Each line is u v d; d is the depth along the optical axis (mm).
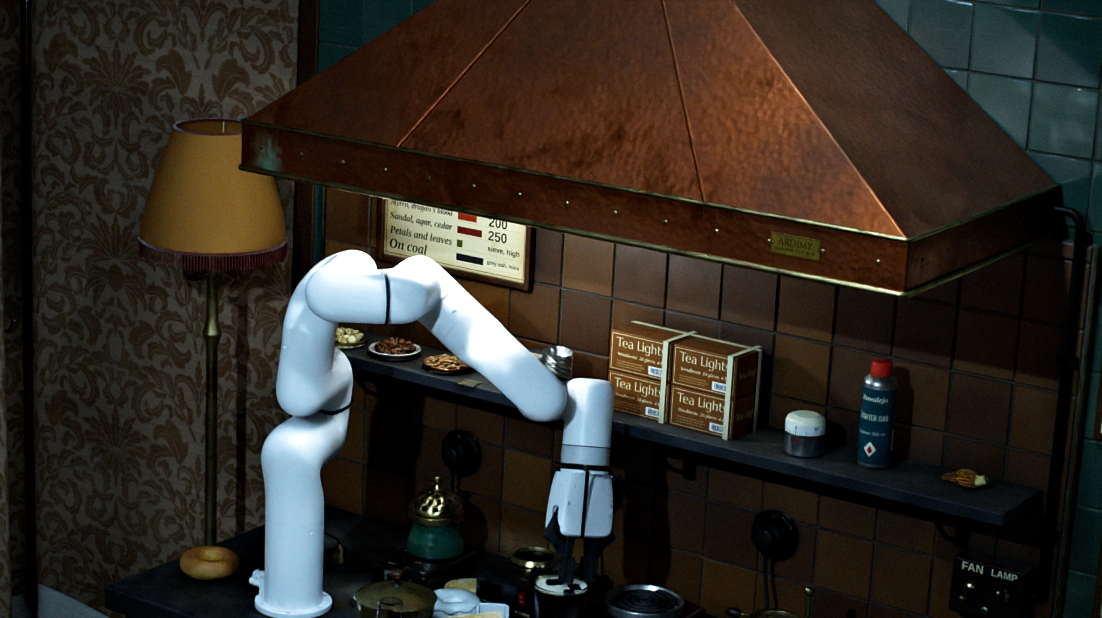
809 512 3673
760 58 3124
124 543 4601
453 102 3353
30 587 4768
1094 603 3422
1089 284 3339
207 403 4177
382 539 4102
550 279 3874
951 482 3449
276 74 4159
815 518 3669
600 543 3608
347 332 4022
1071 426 3393
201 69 4257
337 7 4045
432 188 3356
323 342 3631
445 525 3900
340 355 3740
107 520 4622
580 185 3210
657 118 3177
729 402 3586
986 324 3441
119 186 4431
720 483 3757
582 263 3832
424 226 3991
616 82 3226
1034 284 3384
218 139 3993
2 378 4459
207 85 4257
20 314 4623
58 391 4632
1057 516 3429
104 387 4557
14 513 4706
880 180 3023
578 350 3872
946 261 3056
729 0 3174
